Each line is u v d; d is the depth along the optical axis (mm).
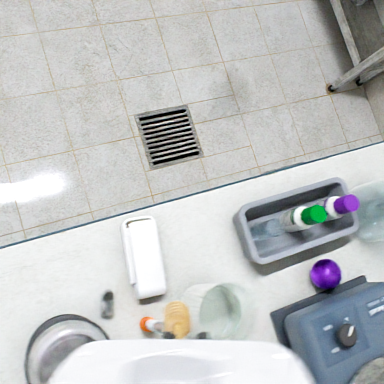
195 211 633
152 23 1665
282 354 196
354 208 617
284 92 1785
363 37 1701
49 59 1520
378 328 606
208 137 1645
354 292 622
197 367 94
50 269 560
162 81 1632
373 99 1881
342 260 691
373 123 1892
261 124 1724
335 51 1905
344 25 1689
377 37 1722
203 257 624
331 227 690
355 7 1718
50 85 1504
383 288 624
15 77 1474
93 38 1583
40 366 430
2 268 544
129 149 1545
